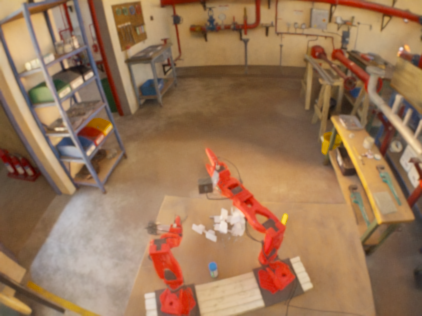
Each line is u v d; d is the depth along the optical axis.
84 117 1.743
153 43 3.851
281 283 0.544
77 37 4.858
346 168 1.642
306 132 2.604
